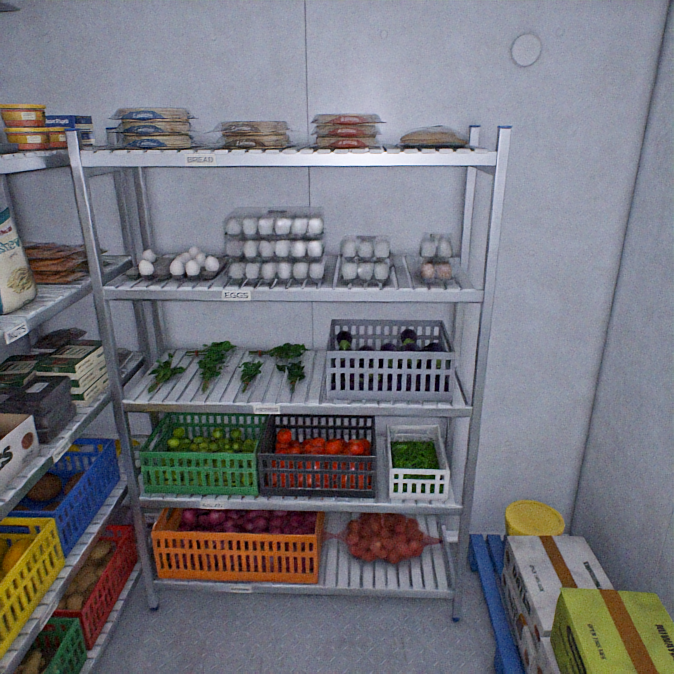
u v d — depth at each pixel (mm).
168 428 2126
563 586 1739
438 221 1946
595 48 1727
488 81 1774
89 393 1733
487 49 1741
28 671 1584
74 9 1752
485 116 1813
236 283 1637
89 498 1769
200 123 1861
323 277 1619
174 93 1830
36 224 2016
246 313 2108
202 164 1475
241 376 1893
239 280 1626
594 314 2047
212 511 2153
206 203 1960
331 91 1806
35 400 1474
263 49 1770
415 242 1978
